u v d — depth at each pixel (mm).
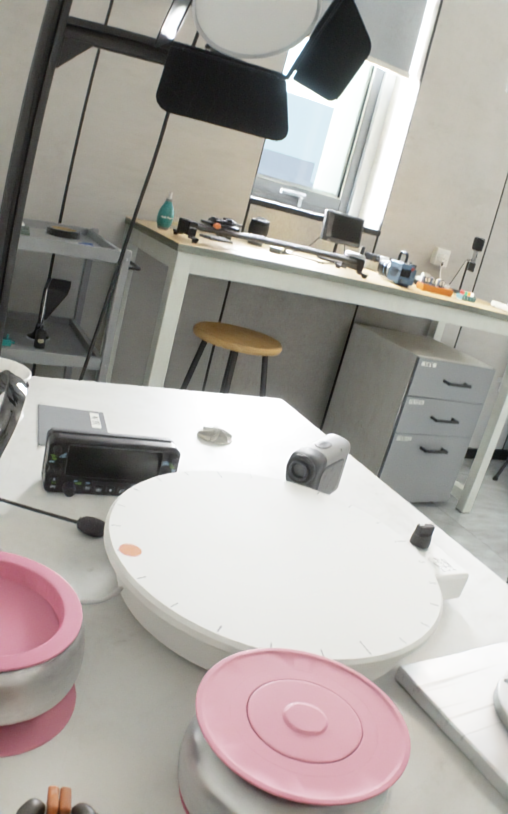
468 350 3364
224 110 836
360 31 754
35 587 422
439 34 2594
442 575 632
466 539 2638
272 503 656
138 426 902
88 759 368
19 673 337
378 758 337
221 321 2707
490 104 2842
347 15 760
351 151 2901
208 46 897
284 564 550
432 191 2894
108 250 1813
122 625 503
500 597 690
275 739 336
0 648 361
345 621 491
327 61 810
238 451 908
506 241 3196
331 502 693
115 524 542
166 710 428
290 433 1031
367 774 323
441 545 782
